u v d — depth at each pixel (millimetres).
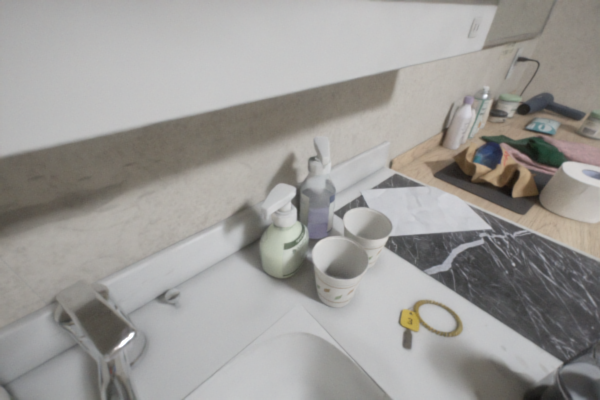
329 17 194
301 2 174
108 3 113
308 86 211
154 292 355
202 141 320
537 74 1288
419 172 749
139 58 129
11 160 215
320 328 331
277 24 169
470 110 805
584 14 1110
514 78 1254
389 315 345
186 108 154
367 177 631
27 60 105
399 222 494
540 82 1291
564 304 358
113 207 285
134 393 215
